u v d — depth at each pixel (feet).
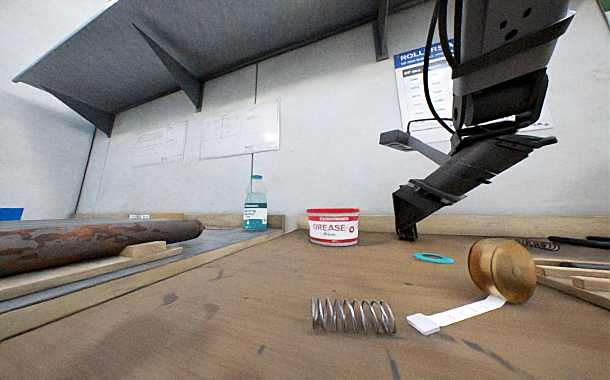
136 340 0.223
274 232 1.363
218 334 0.232
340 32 1.774
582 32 1.113
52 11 2.959
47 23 2.900
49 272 0.404
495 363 0.186
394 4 1.567
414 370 0.179
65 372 0.179
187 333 0.235
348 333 0.233
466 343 0.214
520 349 0.204
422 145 0.809
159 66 2.225
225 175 1.982
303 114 1.755
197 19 1.680
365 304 0.303
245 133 1.973
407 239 0.886
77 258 0.460
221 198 1.941
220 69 2.278
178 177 2.267
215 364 0.187
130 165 2.730
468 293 0.340
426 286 0.372
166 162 2.398
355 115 1.556
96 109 3.017
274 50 2.012
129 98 2.854
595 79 1.054
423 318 0.254
